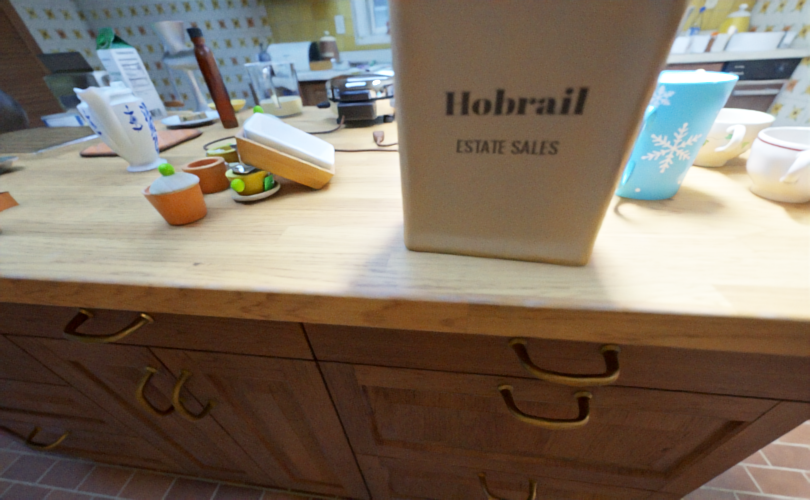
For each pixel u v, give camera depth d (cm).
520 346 32.4
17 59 186.3
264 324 37.4
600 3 16.2
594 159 20.8
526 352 31.9
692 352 30.8
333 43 240.3
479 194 24.3
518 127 20.7
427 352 36.6
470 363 36.9
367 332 35.7
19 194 47.6
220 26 256.9
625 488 53.6
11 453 103.2
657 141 31.6
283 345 39.7
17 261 31.6
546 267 26.3
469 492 65.8
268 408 52.6
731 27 203.3
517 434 46.7
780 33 174.2
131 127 49.7
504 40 18.1
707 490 85.3
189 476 94.8
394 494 75.3
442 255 28.5
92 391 58.0
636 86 17.9
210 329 39.7
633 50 17.0
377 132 61.4
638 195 35.1
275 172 40.1
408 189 25.4
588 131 19.9
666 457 45.4
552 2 16.6
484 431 47.5
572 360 34.0
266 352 41.3
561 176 22.0
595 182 21.6
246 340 40.1
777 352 22.8
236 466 78.0
